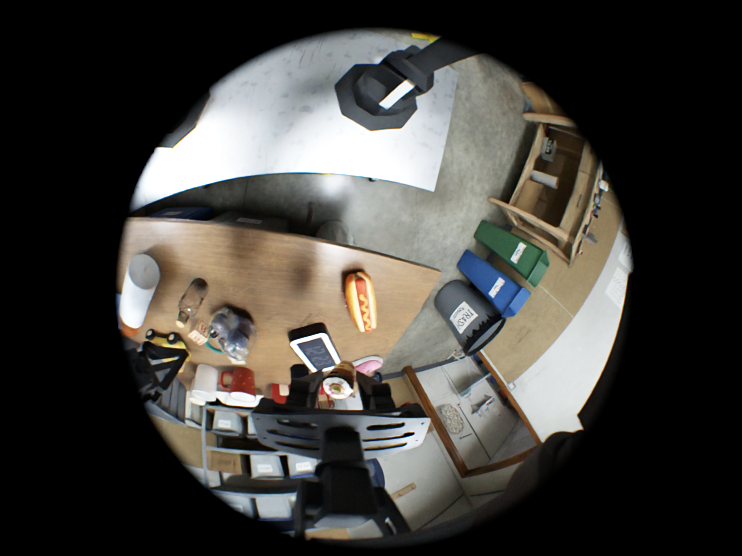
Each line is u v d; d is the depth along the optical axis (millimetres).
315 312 358
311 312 354
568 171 705
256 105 164
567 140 552
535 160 855
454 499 961
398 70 130
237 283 249
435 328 2273
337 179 824
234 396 330
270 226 662
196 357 292
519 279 1385
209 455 606
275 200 764
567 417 575
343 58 142
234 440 936
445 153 883
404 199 1033
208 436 770
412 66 105
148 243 110
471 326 1347
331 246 283
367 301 327
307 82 170
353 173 362
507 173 1105
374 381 177
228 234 196
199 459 485
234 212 661
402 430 110
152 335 168
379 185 924
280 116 209
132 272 78
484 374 3543
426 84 137
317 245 272
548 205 1028
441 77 208
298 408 111
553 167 855
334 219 968
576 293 813
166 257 148
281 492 609
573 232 584
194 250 176
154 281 128
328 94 209
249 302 281
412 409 128
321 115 242
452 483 1204
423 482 1222
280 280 283
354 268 326
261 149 243
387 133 315
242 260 231
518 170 1108
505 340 1443
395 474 1294
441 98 261
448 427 2023
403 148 352
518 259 1027
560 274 974
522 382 1150
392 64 113
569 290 882
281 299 307
